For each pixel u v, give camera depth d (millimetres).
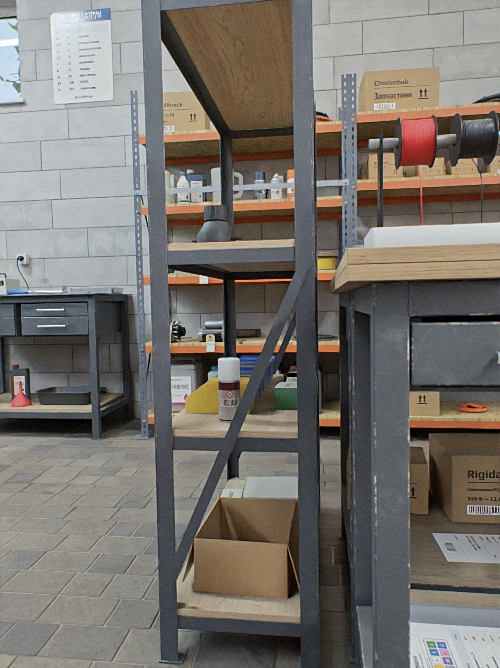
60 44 3635
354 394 1024
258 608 1187
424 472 1477
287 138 3162
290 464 2618
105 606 1424
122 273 3680
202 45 1329
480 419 2913
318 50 3409
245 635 1290
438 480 1551
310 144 1084
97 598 1463
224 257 1127
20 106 3705
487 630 924
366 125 3081
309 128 1082
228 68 1461
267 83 1567
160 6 1113
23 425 3587
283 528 1488
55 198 3712
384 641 630
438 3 3293
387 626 629
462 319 982
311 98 1078
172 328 3147
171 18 1201
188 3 1104
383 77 2950
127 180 3634
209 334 3079
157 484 1175
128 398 3655
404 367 608
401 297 603
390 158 2957
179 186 3116
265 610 1178
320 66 3413
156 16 1111
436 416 2973
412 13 3318
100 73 3609
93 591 1498
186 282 3091
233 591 1245
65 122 3669
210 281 3072
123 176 3636
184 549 1171
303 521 1134
